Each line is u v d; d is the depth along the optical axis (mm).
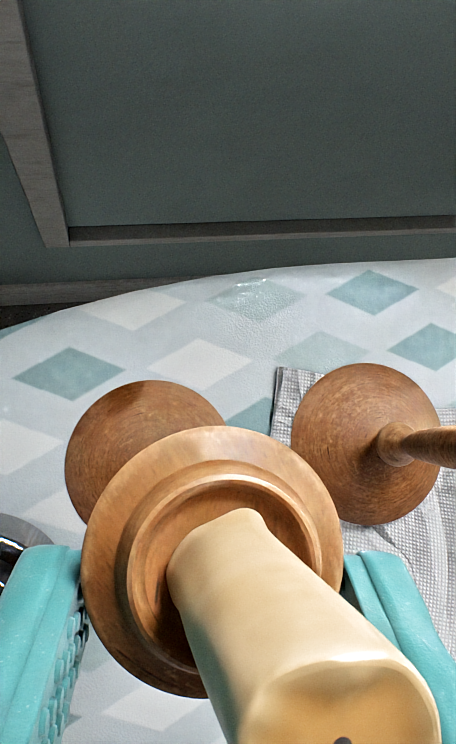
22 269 870
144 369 235
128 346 235
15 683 79
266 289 247
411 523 248
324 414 236
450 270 263
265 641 53
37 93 337
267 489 96
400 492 235
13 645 85
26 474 224
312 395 241
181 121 422
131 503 97
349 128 458
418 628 94
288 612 56
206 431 102
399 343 255
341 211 694
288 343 246
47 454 226
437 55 360
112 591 95
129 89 371
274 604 58
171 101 391
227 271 1017
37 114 357
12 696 77
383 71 374
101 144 451
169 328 238
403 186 616
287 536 99
